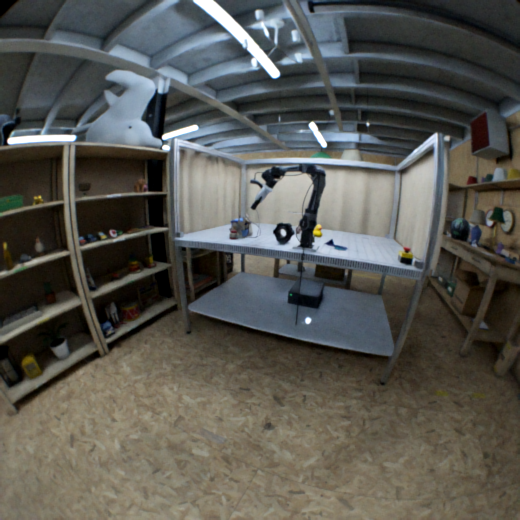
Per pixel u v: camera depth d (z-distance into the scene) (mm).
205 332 1707
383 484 560
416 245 1139
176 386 1135
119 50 887
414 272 887
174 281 1920
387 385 1157
